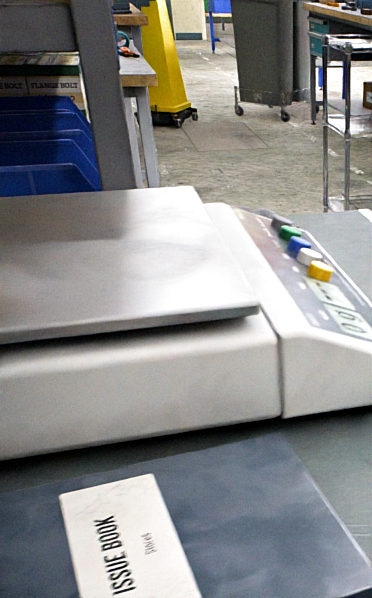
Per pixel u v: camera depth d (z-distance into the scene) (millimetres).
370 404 508
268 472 431
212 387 459
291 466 437
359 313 545
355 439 496
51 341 439
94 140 845
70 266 490
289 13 5780
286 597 348
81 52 796
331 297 551
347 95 3044
